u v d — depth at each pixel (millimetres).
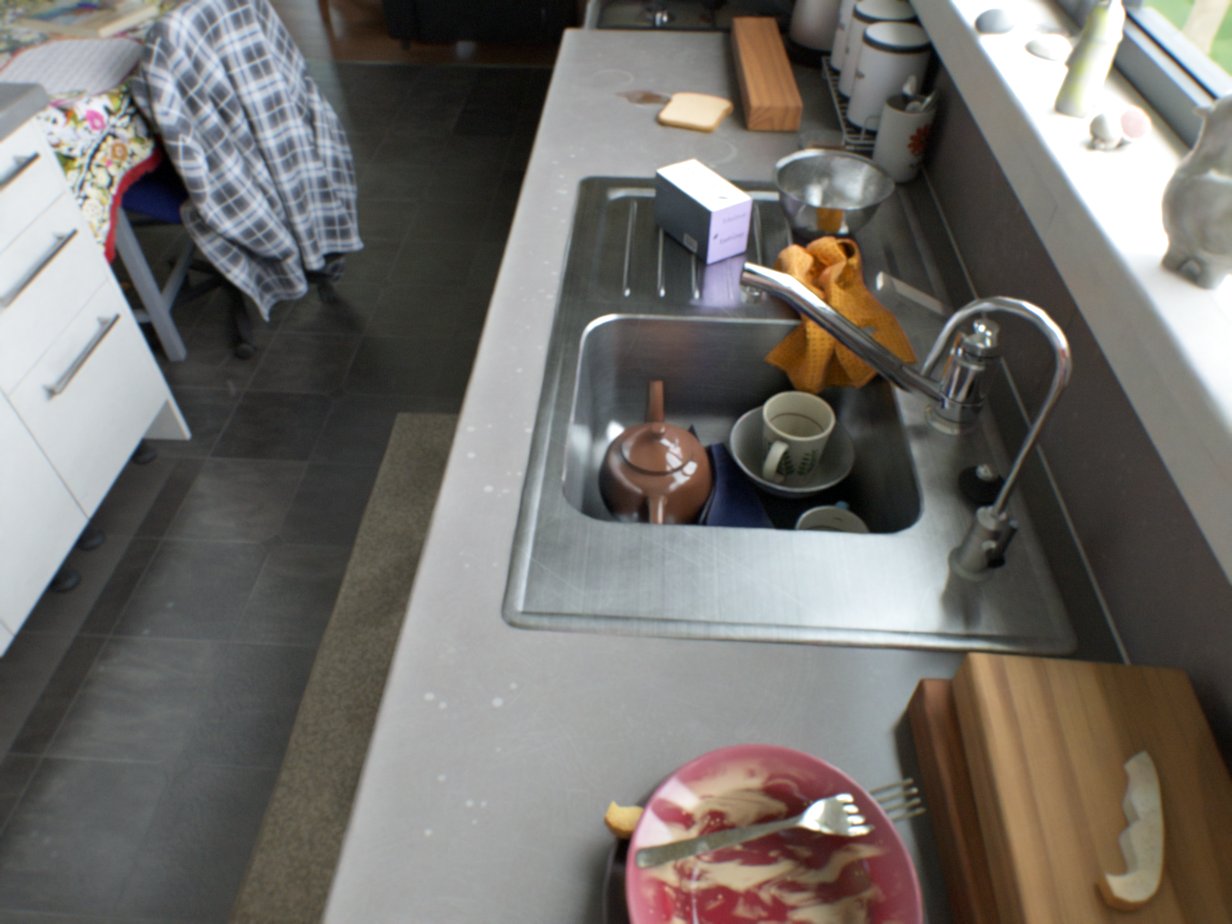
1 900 1450
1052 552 801
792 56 1626
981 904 543
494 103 3722
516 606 751
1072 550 802
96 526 2031
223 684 1739
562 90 1540
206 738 1657
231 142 2016
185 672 1758
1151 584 691
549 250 1165
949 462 879
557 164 1340
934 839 615
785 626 738
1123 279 683
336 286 2736
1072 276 787
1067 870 515
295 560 1962
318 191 2274
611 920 559
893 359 878
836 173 1224
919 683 657
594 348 1065
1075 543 808
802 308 847
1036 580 774
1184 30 4204
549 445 894
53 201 1703
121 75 2021
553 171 1324
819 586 769
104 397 1880
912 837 616
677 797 578
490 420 925
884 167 1291
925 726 640
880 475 977
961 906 562
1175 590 659
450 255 2867
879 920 530
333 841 1515
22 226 1615
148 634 1821
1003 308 626
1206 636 621
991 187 1059
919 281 1111
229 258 2191
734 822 601
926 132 1250
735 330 1061
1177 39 932
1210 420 570
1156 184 776
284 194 2185
